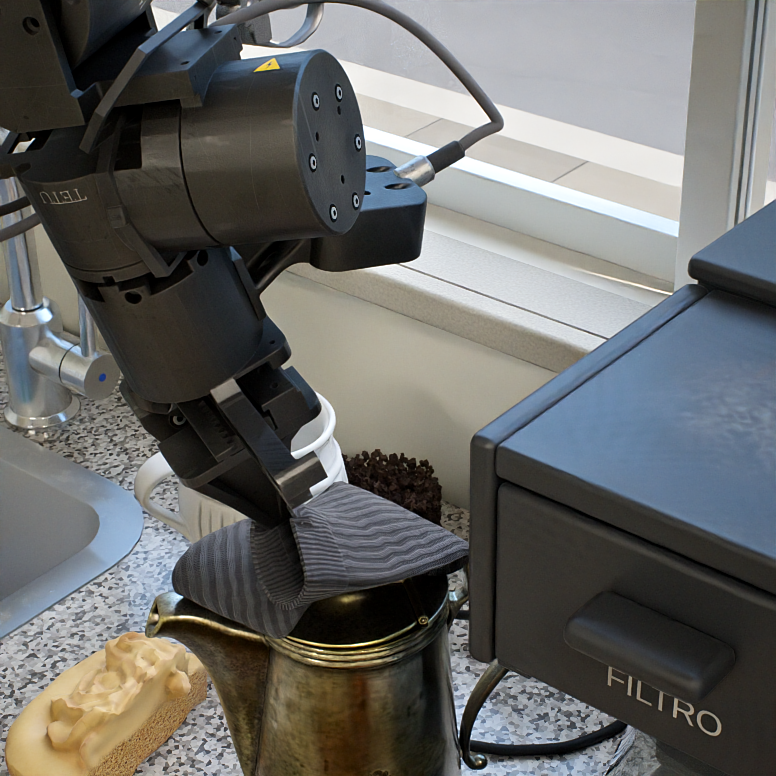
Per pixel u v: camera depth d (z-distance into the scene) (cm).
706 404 65.3
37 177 59.4
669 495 60.3
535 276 108.4
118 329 63.4
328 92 58.7
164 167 57.6
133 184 58.1
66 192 59.0
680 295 72.7
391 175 67.8
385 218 65.5
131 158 58.5
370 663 75.5
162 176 57.7
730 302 72.1
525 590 65.2
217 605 75.4
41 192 59.4
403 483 109.3
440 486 109.9
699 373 67.3
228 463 66.0
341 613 76.8
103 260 61.0
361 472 111.1
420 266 109.8
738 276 71.8
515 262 110.1
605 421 64.4
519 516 63.7
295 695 77.3
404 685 77.1
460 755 85.3
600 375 67.3
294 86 56.3
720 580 58.9
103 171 58.0
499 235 113.8
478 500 64.9
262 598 74.8
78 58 56.6
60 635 103.4
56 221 60.3
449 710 80.7
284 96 56.3
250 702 79.3
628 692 63.8
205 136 57.0
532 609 65.3
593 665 64.5
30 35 55.7
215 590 75.3
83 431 122.5
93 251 60.7
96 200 59.2
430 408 114.0
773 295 71.0
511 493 63.6
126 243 60.1
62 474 117.6
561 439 63.4
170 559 109.6
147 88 57.2
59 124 57.1
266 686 78.8
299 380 67.9
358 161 60.9
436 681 78.7
